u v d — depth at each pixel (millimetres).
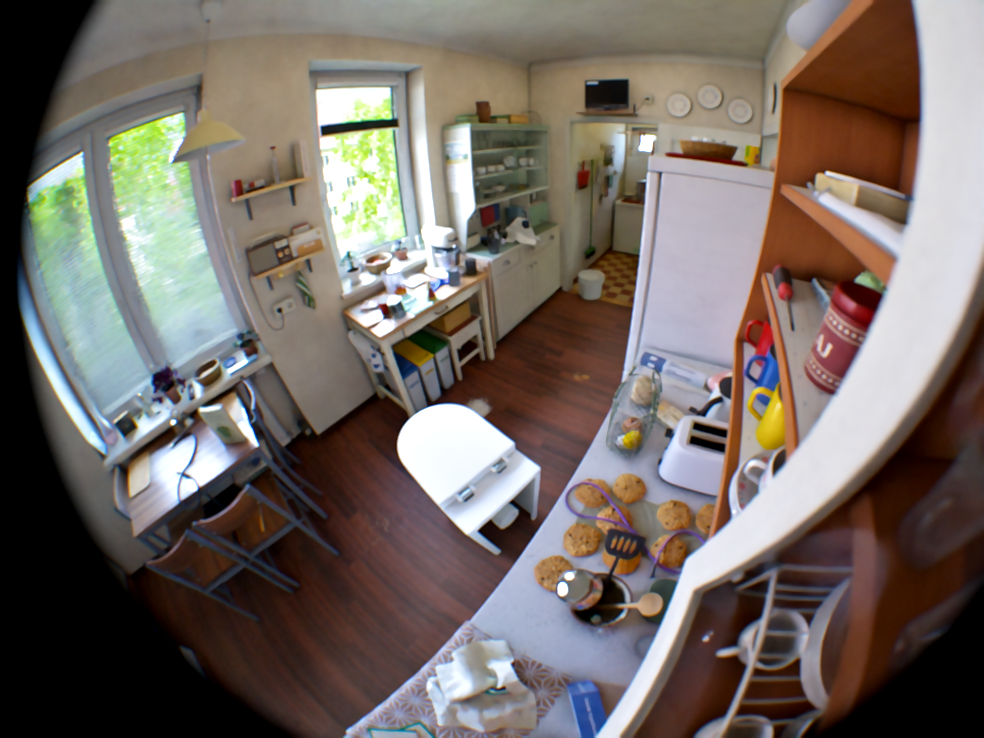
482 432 1319
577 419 2036
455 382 2357
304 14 918
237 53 755
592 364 2579
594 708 157
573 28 1857
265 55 904
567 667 308
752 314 572
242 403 1040
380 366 1734
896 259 116
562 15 1609
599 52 2473
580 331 3032
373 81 1737
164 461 480
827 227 235
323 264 1604
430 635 680
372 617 686
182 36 416
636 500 745
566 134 3039
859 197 264
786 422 230
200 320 1002
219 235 1095
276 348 1361
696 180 1088
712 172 1044
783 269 464
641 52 2335
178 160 604
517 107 2947
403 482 1491
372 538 1109
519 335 2975
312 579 755
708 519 643
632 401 1135
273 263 1228
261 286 1248
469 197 2328
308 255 1396
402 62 1699
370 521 1203
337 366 1778
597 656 332
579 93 2794
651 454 903
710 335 1287
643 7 1390
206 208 977
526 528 1301
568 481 1584
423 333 2279
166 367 733
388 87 1838
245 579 529
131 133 410
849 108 331
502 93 2693
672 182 1139
